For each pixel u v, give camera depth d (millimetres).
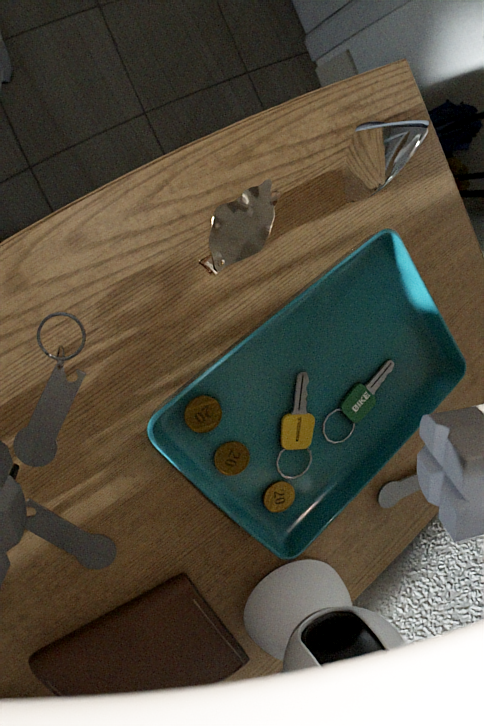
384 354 330
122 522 204
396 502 333
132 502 210
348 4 1081
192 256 240
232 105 1131
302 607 235
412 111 347
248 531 237
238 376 256
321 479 293
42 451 176
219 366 231
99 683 166
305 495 285
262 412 266
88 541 185
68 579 178
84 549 183
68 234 193
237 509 244
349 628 218
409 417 336
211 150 245
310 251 292
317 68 1284
